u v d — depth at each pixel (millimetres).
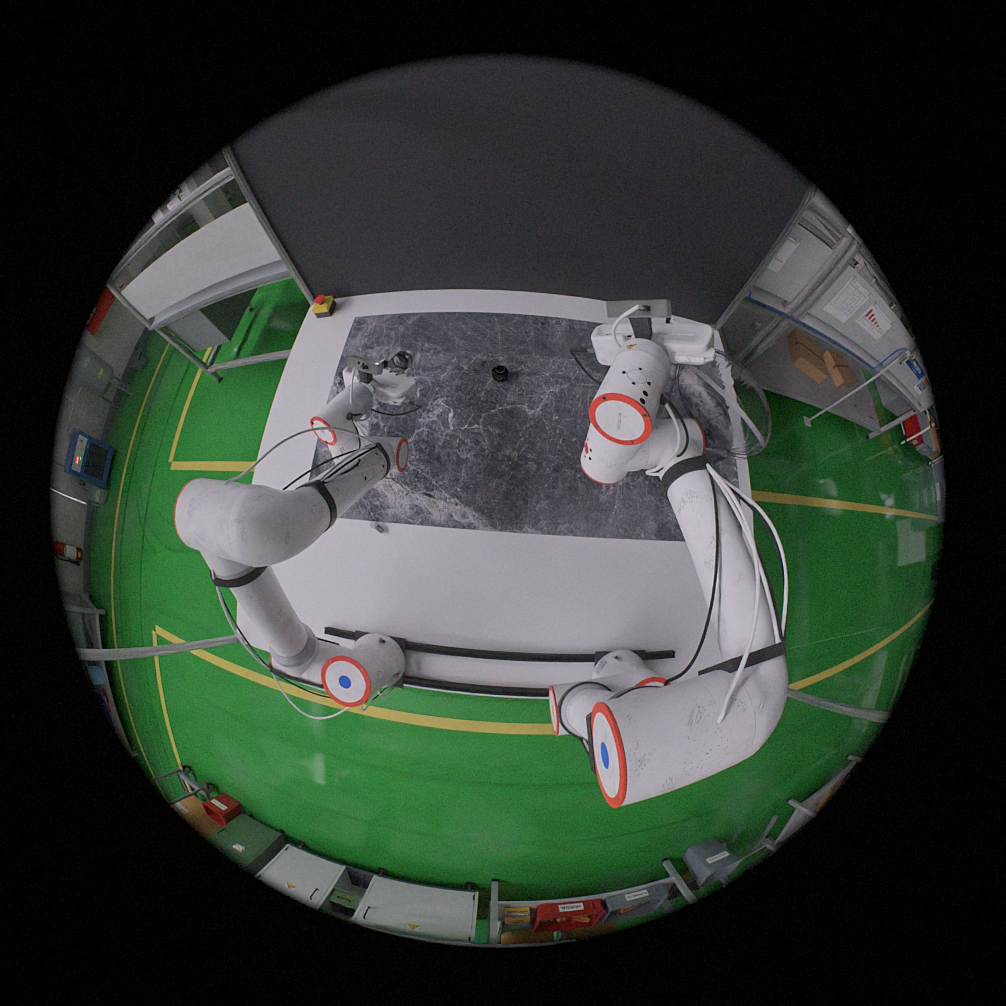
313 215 676
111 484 1773
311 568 869
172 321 1144
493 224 781
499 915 884
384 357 1007
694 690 252
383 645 754
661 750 208
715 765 197
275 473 931
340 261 897
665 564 865
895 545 1581
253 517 353
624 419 372
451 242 855
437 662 817
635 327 409
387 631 834
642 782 197
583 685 579
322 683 583
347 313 1062
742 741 199
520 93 334
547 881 1166
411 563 873
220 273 959
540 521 891
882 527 1626
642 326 401
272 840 1017
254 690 1471
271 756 1371
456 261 938
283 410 978
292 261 851
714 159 389
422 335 1023
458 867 1213
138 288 750
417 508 901
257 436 1809
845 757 1132
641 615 837
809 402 1654
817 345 1600
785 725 1358
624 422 376
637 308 349
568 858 1225
